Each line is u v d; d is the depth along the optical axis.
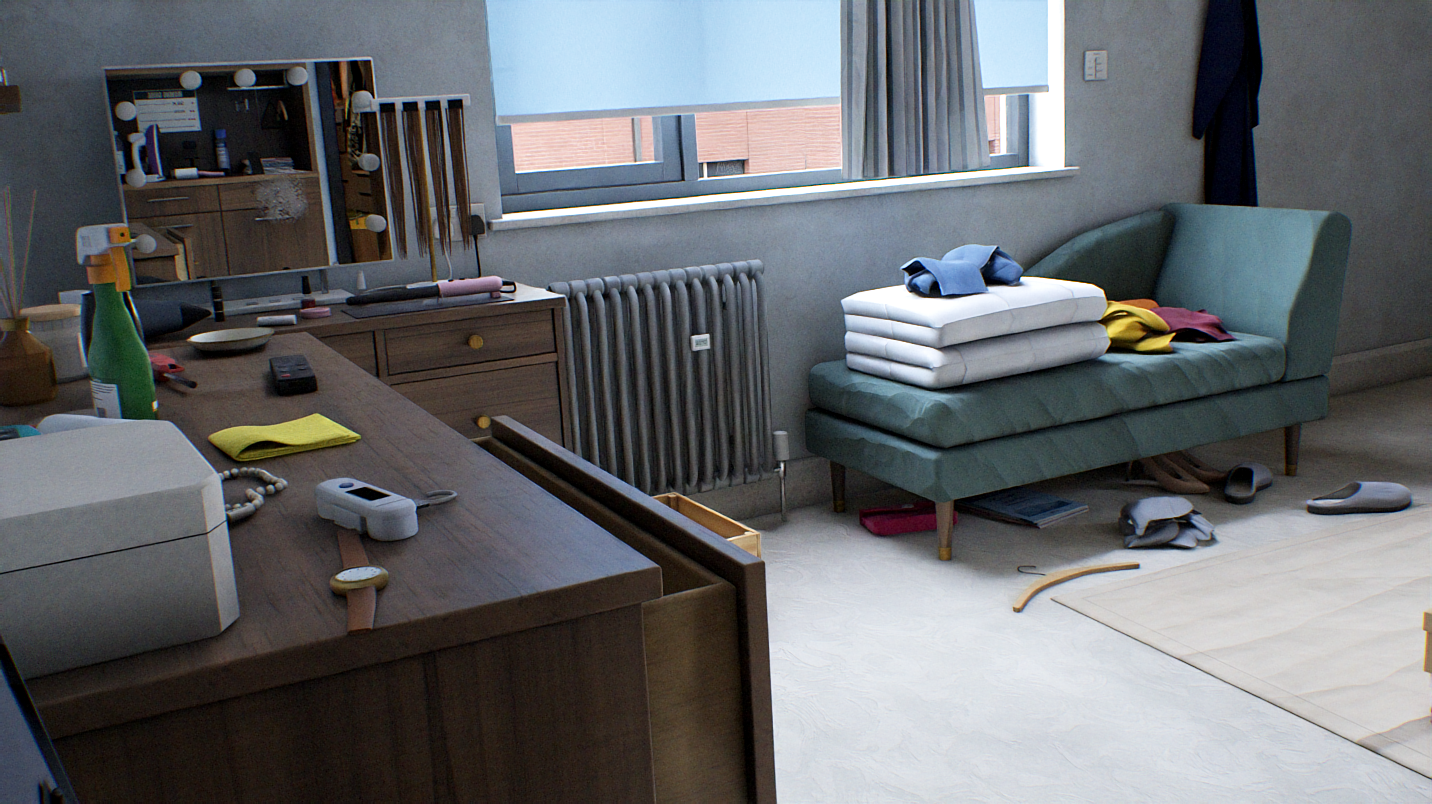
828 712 2.572
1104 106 4.150
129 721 0.799
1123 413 3.513
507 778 0.920
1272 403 3.727
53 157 2.863
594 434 3.386
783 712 2.582
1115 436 3.478
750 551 3.022
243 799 0.839
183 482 0.836
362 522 1.043
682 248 3.575
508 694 0.910
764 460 3.653
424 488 1.164
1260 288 3.821
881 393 3.419
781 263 3.721
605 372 3.371
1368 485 3.556
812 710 2.584
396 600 0.896
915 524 3.575
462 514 1.081
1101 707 2.529
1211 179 4.405
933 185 3.872
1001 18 3.971
